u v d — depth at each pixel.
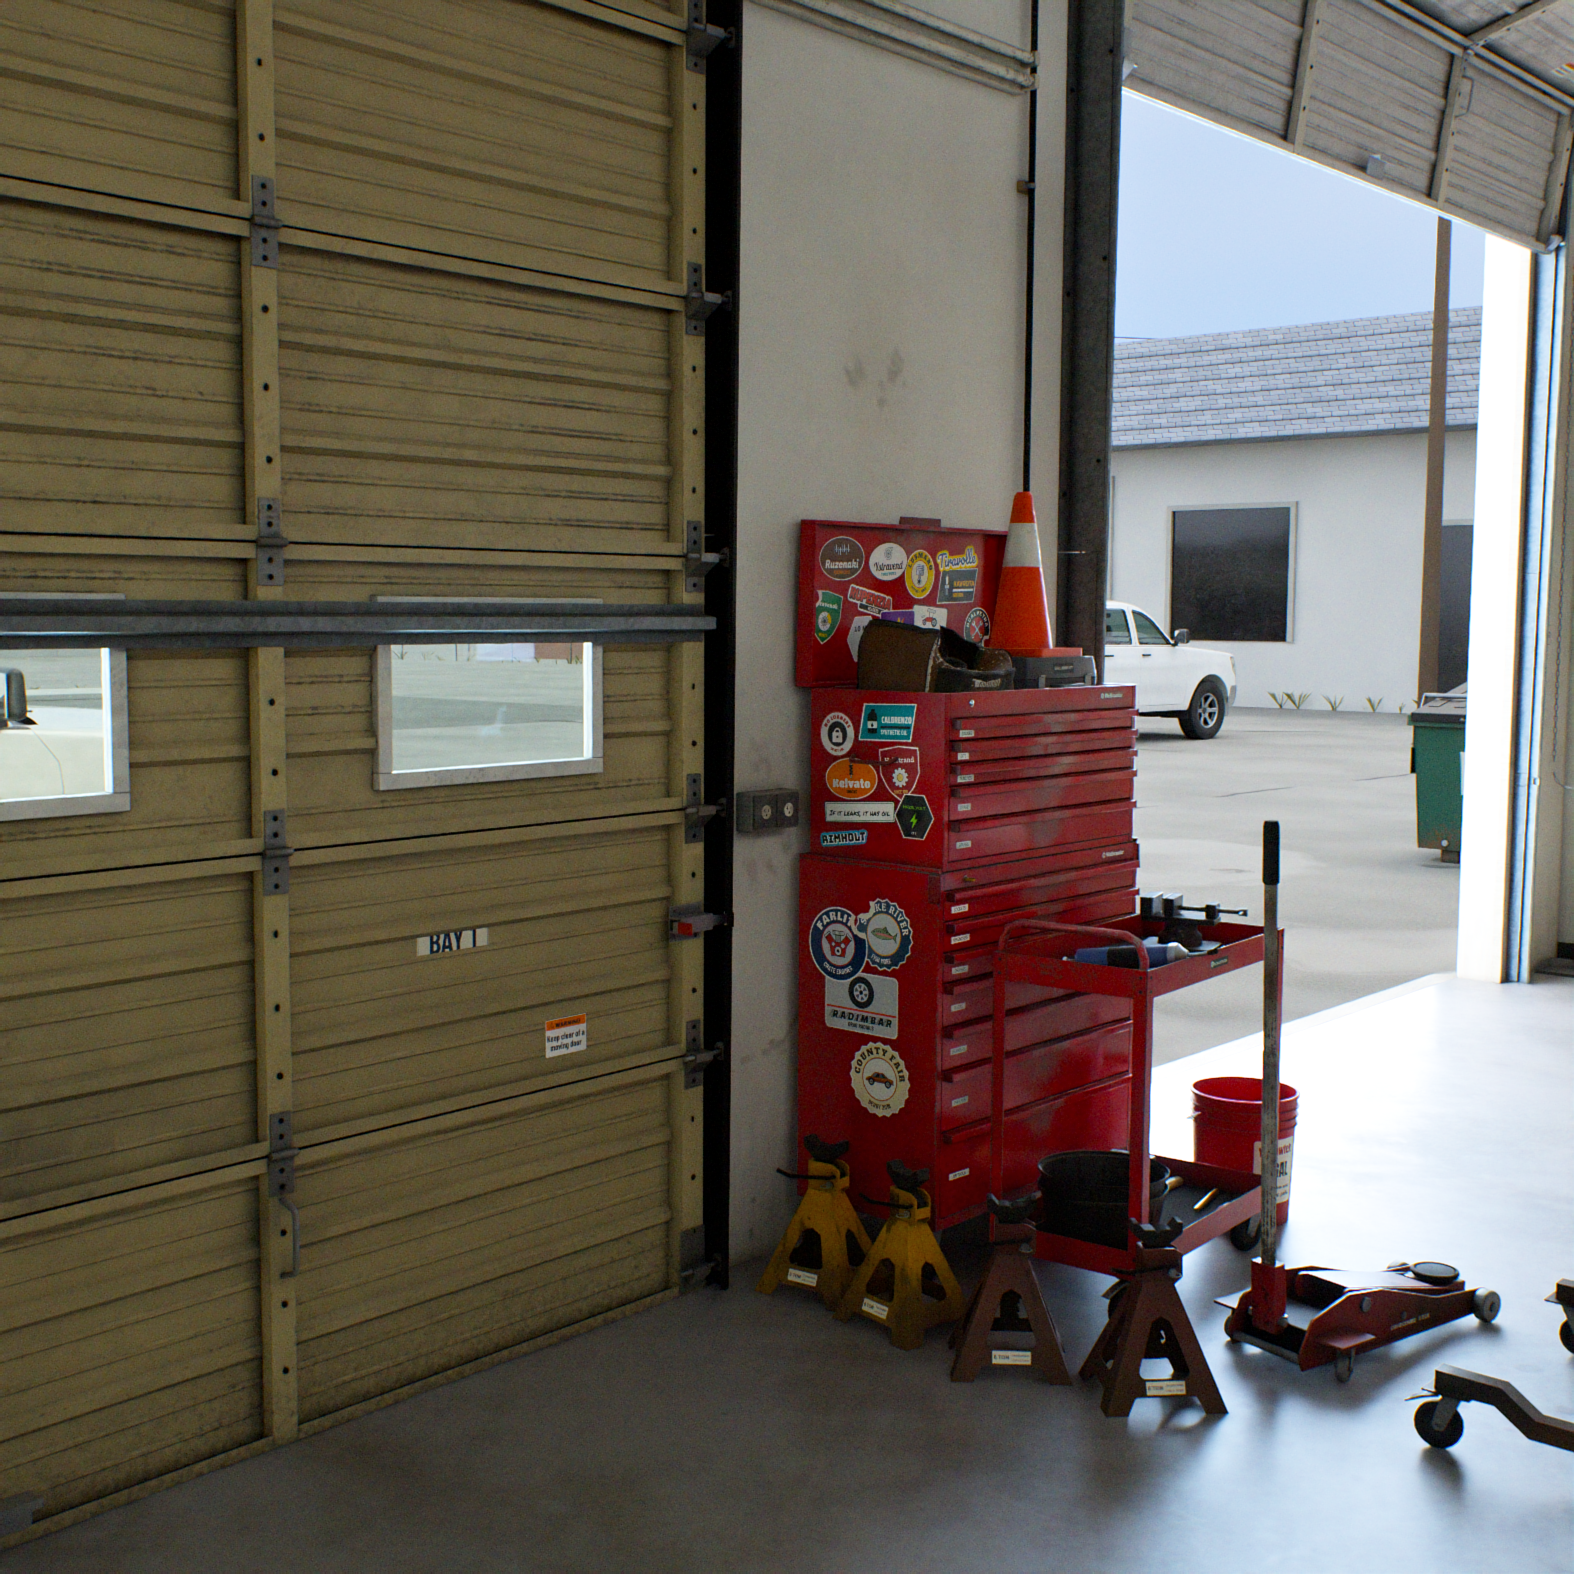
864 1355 4.420
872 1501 3.696
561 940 4.474
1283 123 6.727
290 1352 3.920
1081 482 5.926
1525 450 8.735
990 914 4.908
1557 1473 3.833
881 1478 3.794
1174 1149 6.129
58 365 3.463
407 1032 4.150
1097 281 5.842
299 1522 3.598
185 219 3.577
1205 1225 4.825
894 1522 3.612
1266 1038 4.273
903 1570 3.431
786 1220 5.172
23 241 3.399
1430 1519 3.636
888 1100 4.884
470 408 4.171
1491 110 7.933
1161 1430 4.024
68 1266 3.589
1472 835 8.965
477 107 4.127
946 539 5.452
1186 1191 5.248
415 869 4.140
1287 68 6.670
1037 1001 5.097
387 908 4.092
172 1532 3.557
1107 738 5.228
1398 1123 6.457
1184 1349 4.136
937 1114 4.791
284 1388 3.915
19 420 3.399
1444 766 13.074
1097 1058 5.342
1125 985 4.515
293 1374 3.929
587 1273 4.608
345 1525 3.588
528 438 4.299
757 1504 3.681
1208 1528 3.595
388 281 3.986
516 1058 4.388
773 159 4.859
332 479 3.912
